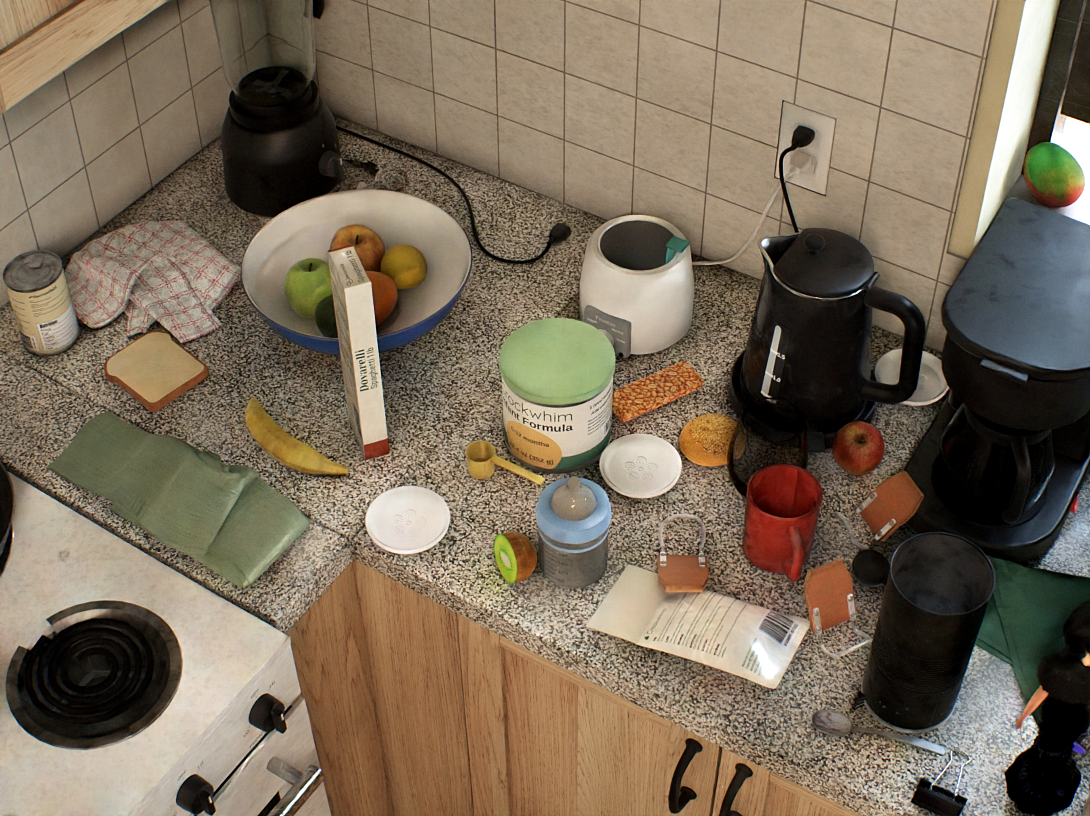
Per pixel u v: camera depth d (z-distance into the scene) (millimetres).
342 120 2315
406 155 2249
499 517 1762
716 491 1798
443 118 2203
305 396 1894
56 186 2008
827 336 1756
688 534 1750
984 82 1713
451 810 2096
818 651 1636
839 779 1522
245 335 1970
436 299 1971
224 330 1976
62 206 2033
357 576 1831
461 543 1733
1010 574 1696
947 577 1536
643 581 1692
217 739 1566
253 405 1850
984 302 1583
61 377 1906
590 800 1882
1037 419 1568
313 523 1748
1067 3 1796
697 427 1825
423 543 1719
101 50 1988
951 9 1674
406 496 1767
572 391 1734
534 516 1765
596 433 1795
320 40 2241
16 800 1465
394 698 1976
